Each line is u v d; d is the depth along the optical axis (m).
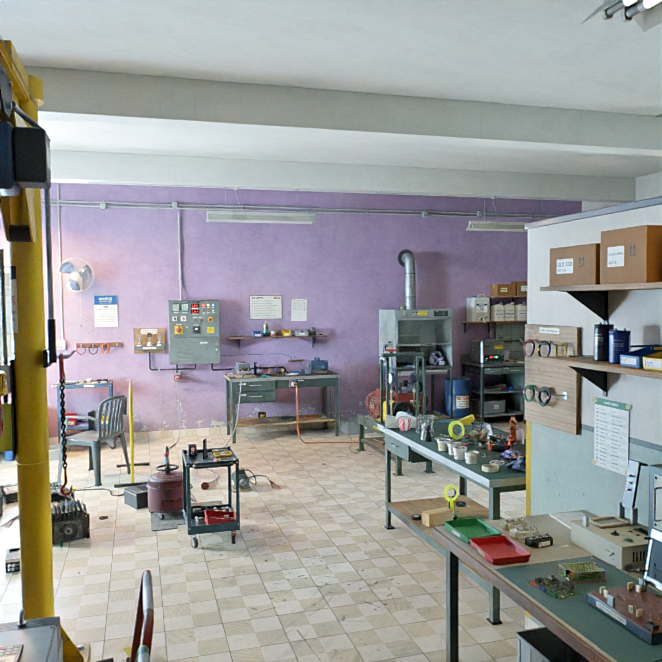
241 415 8.862
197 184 7.480
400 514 4.869
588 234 2.945
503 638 3.461
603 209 2.829
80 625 3.648
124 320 8.394
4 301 3.044
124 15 3.747
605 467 2.868
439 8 3.699
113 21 3.826
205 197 8.601
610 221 2.807
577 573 2.272
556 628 1.972
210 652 3.354
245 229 8.762
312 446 8.034
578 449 3.049
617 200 9.074
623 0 2.010
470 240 9.672
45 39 4.077
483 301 9.487
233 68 4.622
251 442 8.297
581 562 2.312
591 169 8.428
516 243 9.882
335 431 8.621
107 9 3.668
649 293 2.604
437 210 9.507
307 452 7.722
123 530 5.155
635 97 5.395
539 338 3.287
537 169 8.391
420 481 6.448
